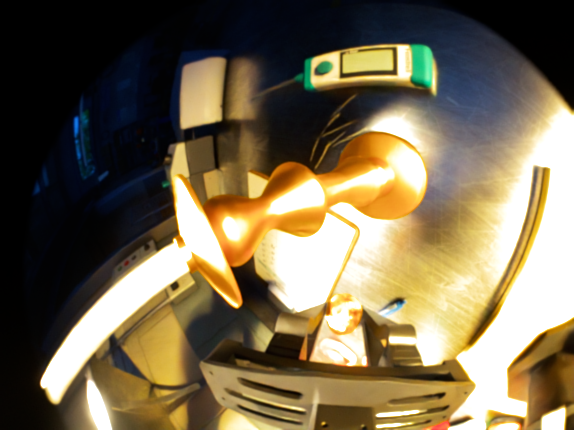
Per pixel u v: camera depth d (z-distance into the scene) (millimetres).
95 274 355
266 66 109
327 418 55
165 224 677
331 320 149
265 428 319
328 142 151
